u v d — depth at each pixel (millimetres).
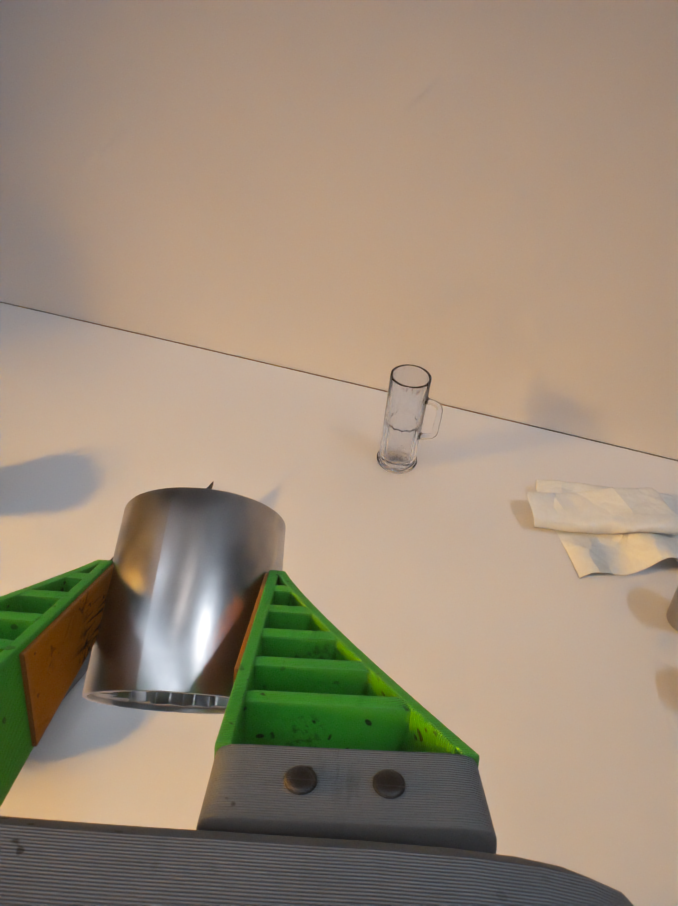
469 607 530
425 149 571
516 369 697
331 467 658
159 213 707
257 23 543
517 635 511
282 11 530
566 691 474
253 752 80
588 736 446
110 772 404
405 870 58
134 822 382
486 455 691
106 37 591
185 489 145
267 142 613
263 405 735
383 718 94
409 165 586
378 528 594
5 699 98
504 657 494
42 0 585
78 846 58
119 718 433
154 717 436
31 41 616
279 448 676
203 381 766
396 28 513
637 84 485
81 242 771
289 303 734
